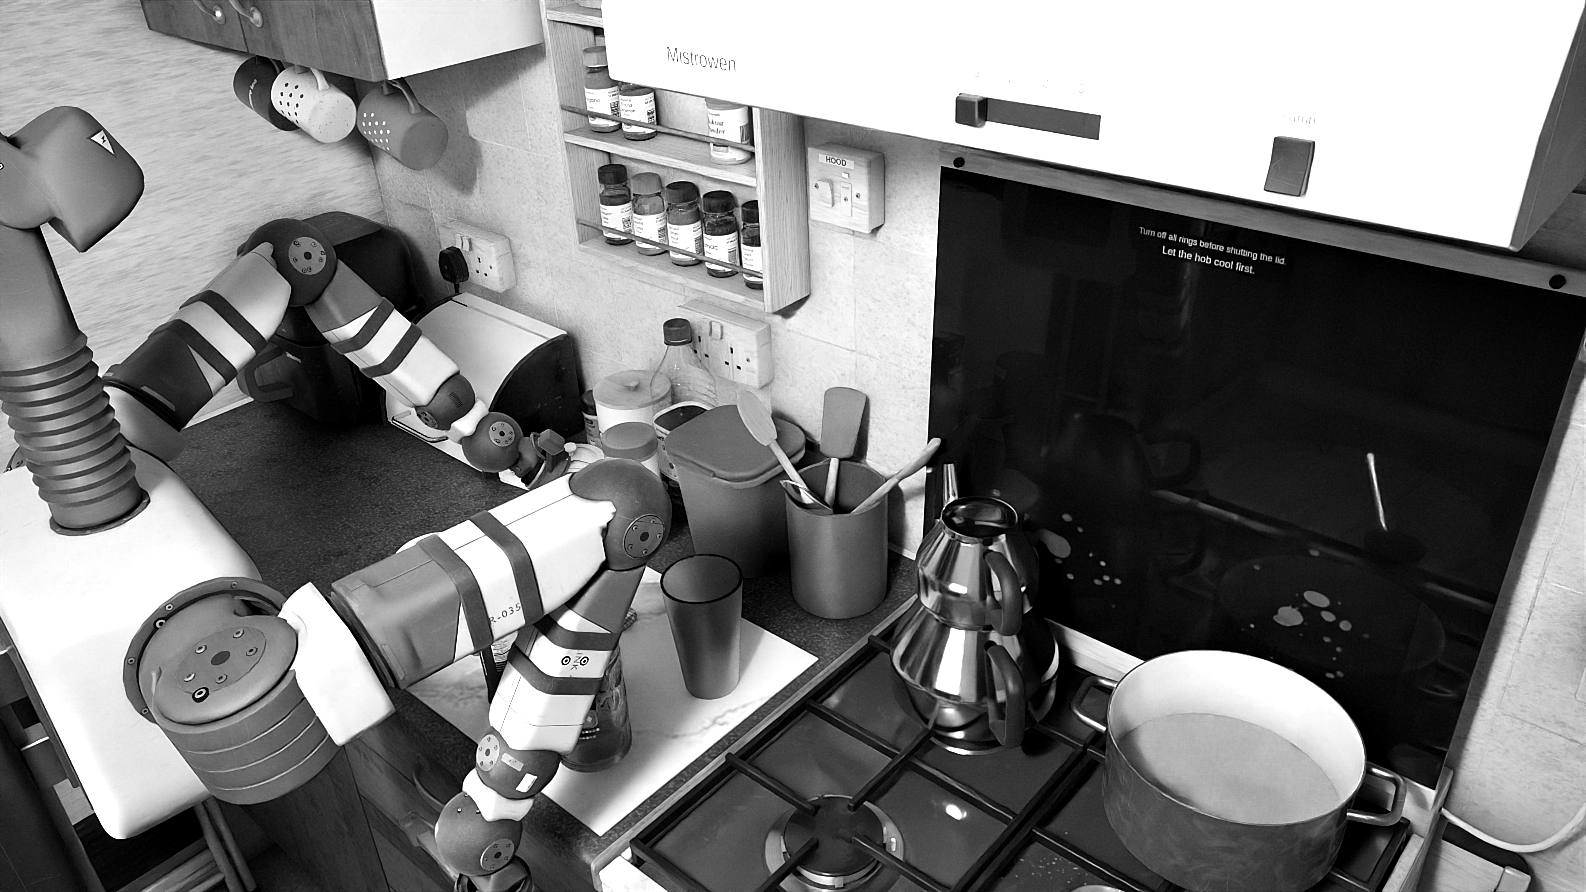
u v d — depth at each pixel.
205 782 0.802
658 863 1.131
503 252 1.895
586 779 1.248
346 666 0.804
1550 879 1.157
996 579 1.166
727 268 1.509
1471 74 0.515
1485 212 0.526
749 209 1.430
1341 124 0.551
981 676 1.200
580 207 1.631
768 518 1.500
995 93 0.665
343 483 1.790
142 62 1.757
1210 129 0.592
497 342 1.822
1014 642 1.207
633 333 1.777
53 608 0.808
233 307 1.172
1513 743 1.116
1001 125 0.671
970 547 1.168
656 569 1.567
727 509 1.477
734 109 1.386
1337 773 1.122
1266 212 1.020
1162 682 1.196
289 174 1.976
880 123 0.727
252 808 2.184
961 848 1.170
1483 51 0.512
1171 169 0.615
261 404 2.026
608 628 0.967
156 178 1.820
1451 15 0.519
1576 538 1.004
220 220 1.913
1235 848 1.016
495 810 0.971
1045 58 0.638
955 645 1.206
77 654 0.805
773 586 1.524
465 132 1.854
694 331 1.622
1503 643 1.083
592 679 0.974
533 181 1.788
